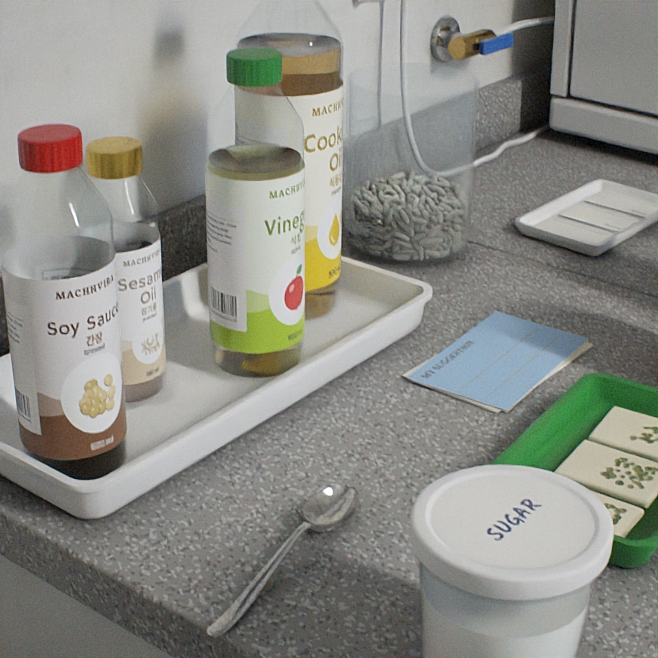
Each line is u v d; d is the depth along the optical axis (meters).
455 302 0.966
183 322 0.923
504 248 1.062
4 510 0.711
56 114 0.857
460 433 0.794
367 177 1.146
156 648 0.666
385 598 0.646
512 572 0.526
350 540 0.692
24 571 0.725
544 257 1.046
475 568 0.528
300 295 0.832
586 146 1.313
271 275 0.807
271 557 0.677
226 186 0.784
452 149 1.250
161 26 0.913
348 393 0.838
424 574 0.585
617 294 0.983
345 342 0.837
